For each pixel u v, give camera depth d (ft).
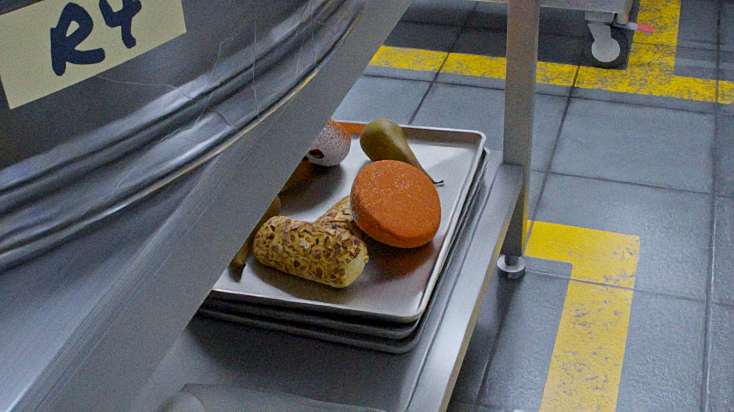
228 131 0.973
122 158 0.886
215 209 1.058
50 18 0.772
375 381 3.342
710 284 4.741
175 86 0.904
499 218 4.109
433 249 3.688
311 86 1.294
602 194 5.451
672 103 6.280
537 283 4.831
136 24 0.838
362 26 1.471
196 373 3.423
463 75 6.771
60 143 0.830
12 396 0.756
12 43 0.757
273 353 3.489
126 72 0.852
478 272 3.813
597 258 4.969
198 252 1.032
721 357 4.313
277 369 3.419
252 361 3.460
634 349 4.394
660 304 4.641
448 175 4.131
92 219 0.875
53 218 0.847
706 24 7.275
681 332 4.468
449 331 3.536
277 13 1.009
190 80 0.918
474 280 3.773
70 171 0.845
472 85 6.639
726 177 5.523
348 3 1.197
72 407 0.831
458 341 3.488
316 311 3.432
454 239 3.883
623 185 5.515
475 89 6.587
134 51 0.847
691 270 4.841
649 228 5.158
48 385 0.790
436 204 3.726
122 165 0.889
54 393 0.801
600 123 6.114
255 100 1.004
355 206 3.608
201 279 1.049
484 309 4.691
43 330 0.821
